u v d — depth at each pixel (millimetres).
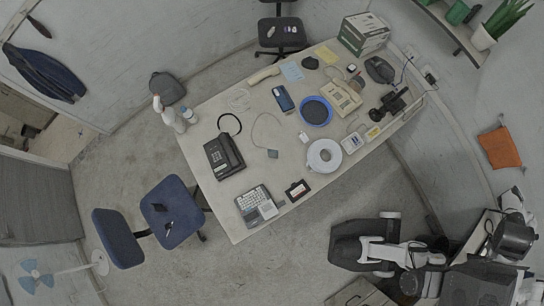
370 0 945
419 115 1174
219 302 1348
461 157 950
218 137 936
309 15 1604
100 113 1449
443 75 824
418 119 1202
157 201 1143
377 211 1542
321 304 1336
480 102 664
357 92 990
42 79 686
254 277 1416
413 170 1524
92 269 1356
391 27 958
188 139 954
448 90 842
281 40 1466
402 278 607
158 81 1517
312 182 892
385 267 1232
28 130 1641
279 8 1533
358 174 1632
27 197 872
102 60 1067
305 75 1044
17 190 769
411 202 1549
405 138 1441
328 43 1114
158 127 1773
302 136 914
